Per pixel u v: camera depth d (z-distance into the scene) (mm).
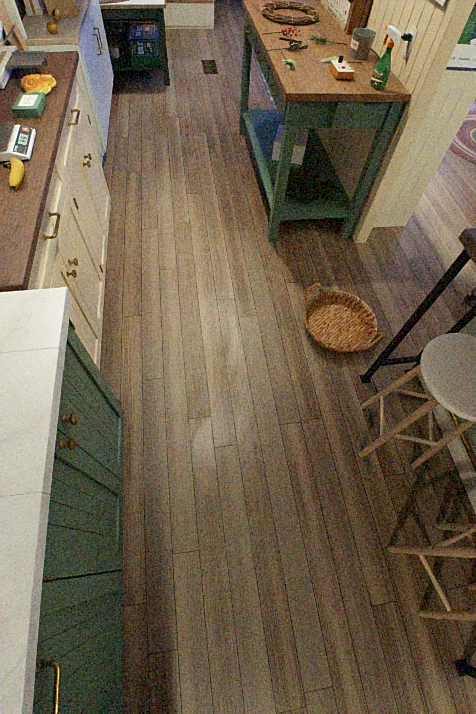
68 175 1463
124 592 1320
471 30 1478
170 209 2422
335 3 2035
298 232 2370
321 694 1196
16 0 1986
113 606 1137
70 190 1473
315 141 2627
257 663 1233
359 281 2176
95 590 964
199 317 1978
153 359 1830
